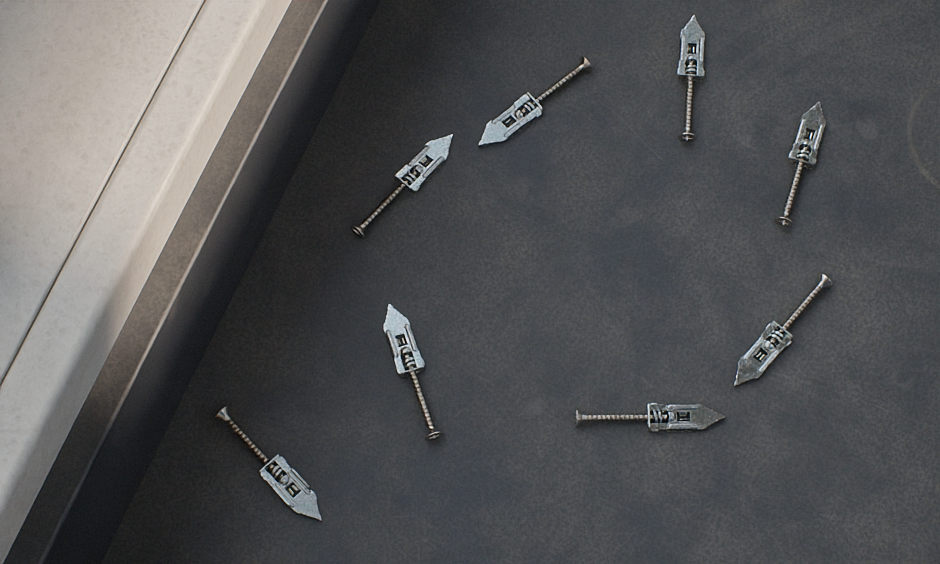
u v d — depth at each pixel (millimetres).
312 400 870
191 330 843
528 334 881
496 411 868
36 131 742
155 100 747
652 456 861
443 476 858
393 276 891
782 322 883
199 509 853
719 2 941
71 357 710
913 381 872
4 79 750
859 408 868
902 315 884
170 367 833
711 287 889
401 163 911
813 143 911
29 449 699
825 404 869
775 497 854
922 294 887
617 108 921
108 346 738
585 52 932
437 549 846
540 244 897
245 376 875
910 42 934
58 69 752
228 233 841
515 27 937
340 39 897
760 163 911
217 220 818
